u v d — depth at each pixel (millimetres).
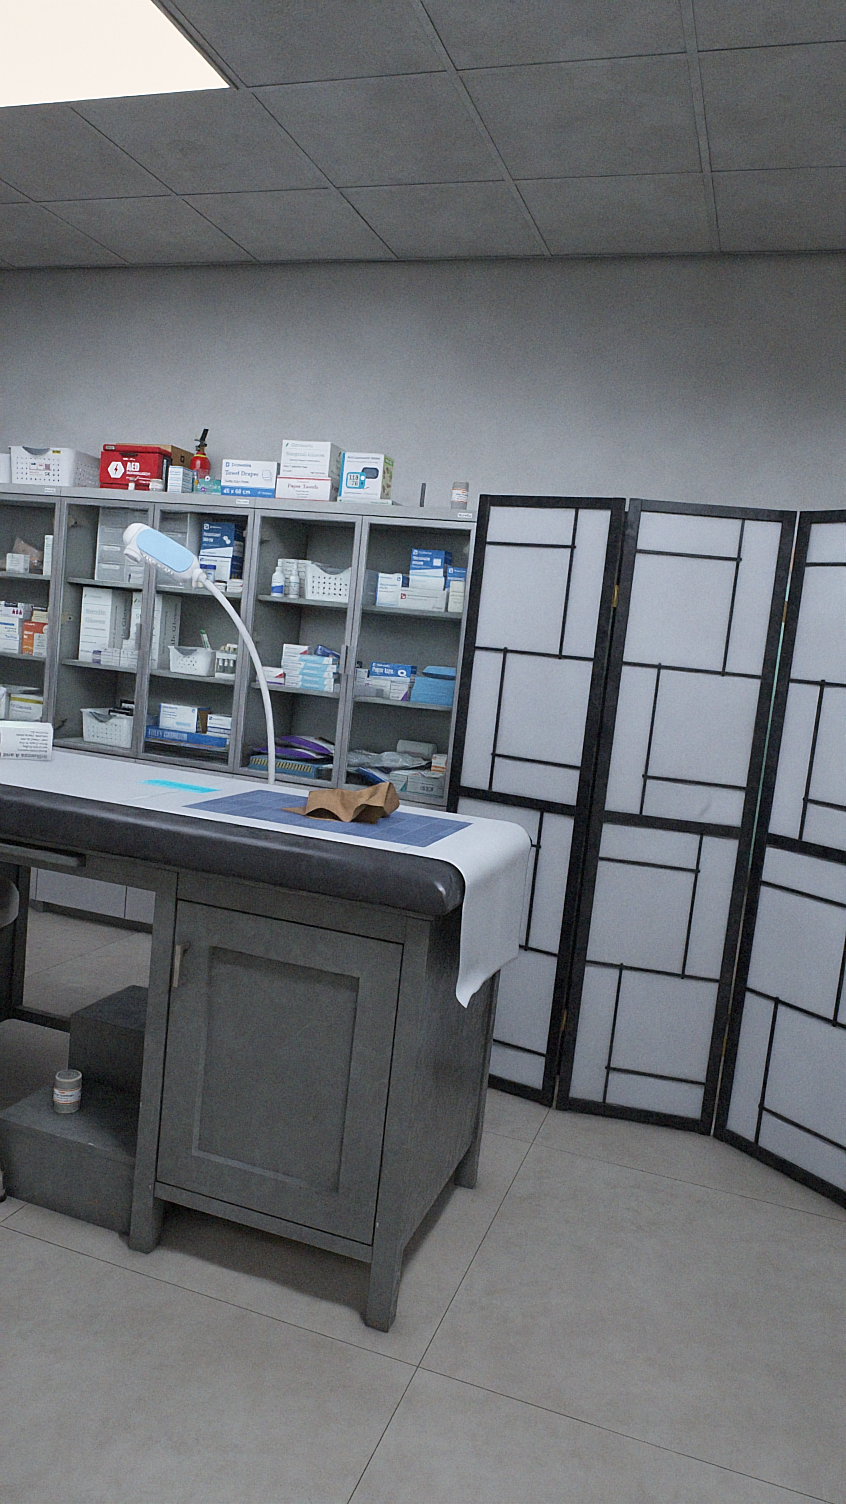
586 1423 1660
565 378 3727
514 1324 1889
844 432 3443
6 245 4167
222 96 2812
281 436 4102
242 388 4142
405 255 3841
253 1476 1488
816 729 2519
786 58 2373
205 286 4164
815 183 2955
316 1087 1855
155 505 3803
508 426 3806
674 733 2678
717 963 2710
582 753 2727
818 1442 1668
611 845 2732
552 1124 2720
